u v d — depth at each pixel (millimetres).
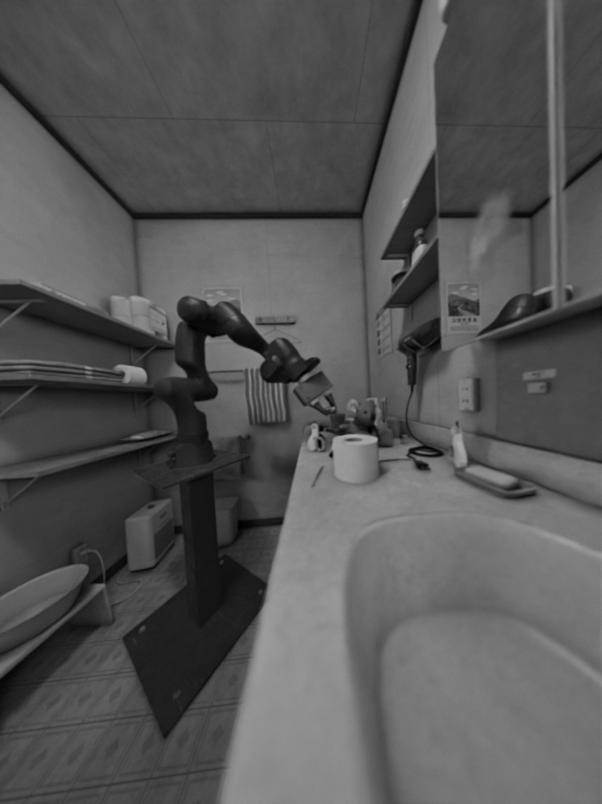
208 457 793
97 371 808
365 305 1368
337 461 427
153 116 842
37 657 697
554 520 259
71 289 912
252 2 614
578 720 174
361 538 248
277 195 1192
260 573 992
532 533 245
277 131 910
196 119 858
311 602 170
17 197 754
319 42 688
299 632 149
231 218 1300
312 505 327
